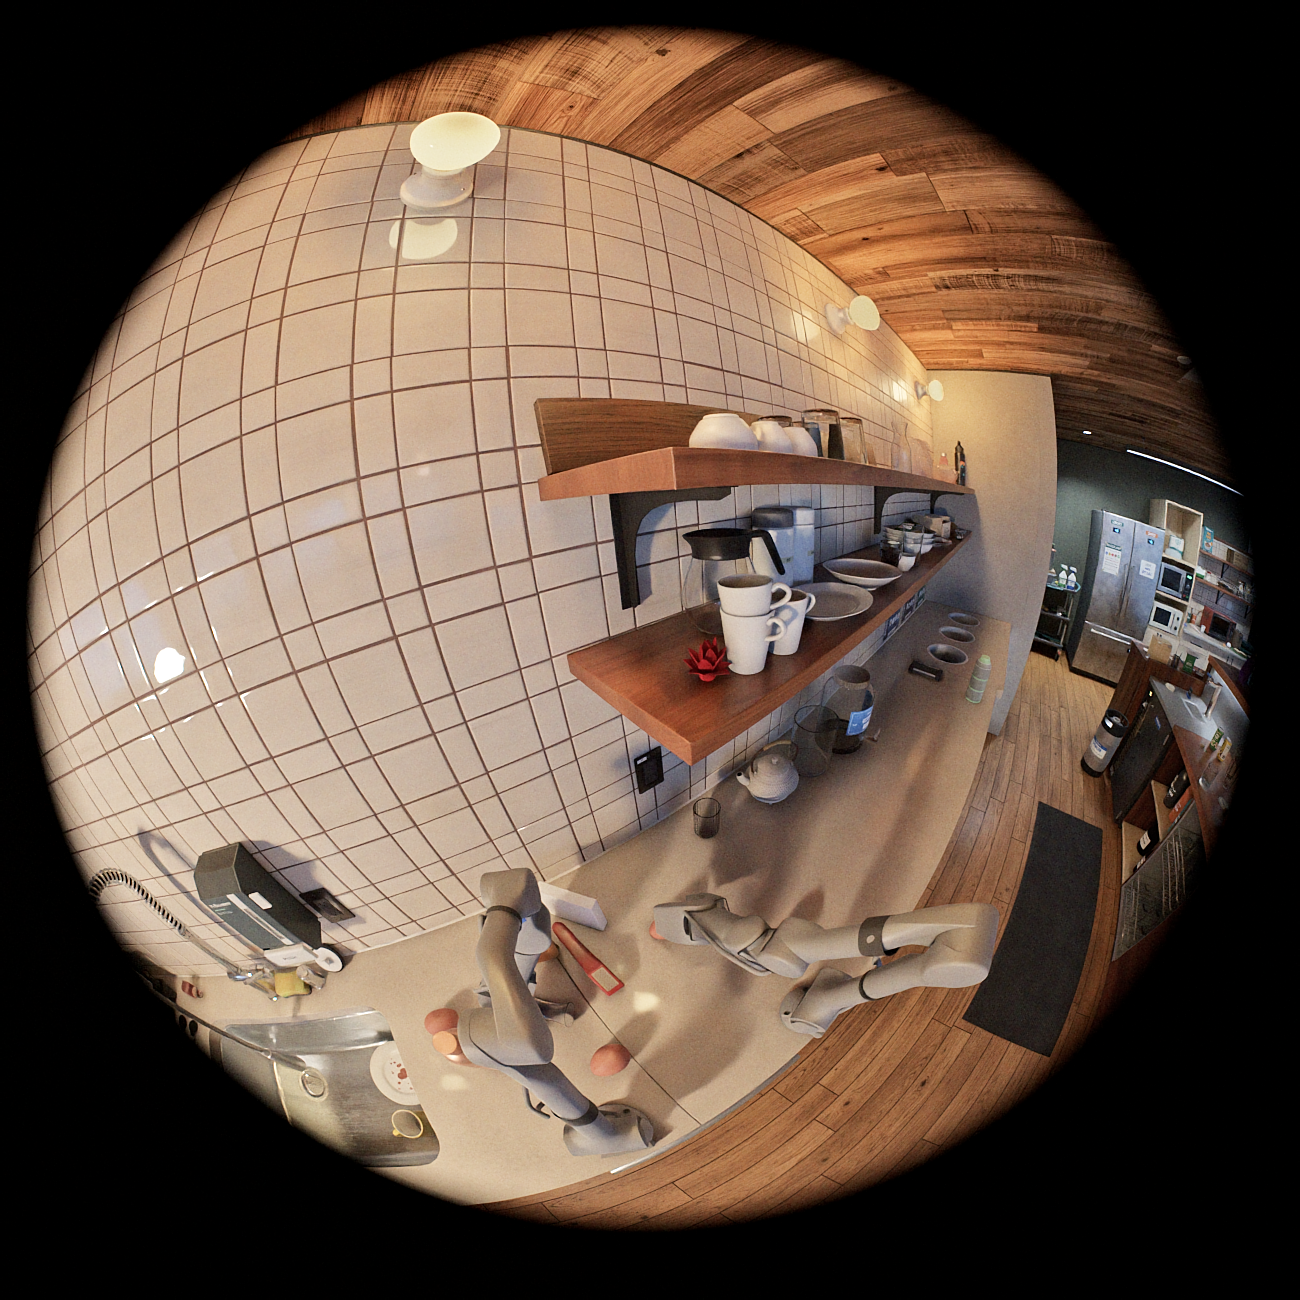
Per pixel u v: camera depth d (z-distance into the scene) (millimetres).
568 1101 140
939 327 922
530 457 477
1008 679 1675
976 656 1356
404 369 331
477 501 453
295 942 272
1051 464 1070
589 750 684
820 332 781
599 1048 319
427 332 326
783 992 408
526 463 476
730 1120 356
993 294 491
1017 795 1283
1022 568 1454
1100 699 1560
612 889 694
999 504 1475
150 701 178
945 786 766
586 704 652
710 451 284
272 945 238
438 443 396
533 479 490
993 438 1345
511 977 213
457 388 383
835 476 413
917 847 626
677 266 485
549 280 384
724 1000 417
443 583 457
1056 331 446
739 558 567
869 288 807
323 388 273
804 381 782
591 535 571
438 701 490
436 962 473
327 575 354
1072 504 1967
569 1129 138
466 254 297
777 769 868
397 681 446
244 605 283
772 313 656
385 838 468
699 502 680
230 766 283
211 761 259
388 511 386
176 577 201
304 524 318
